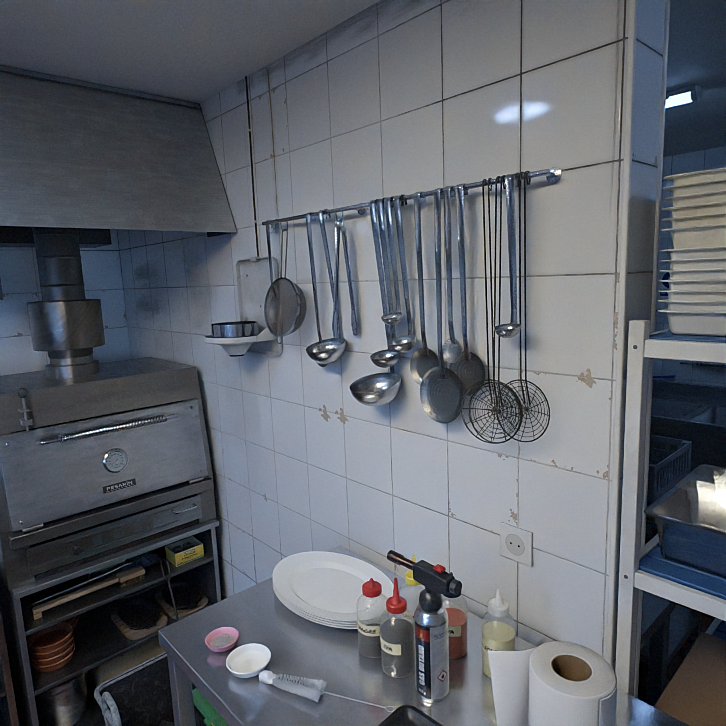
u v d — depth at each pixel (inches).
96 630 89.84
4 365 102.10
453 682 43.97
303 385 71.69
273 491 81.07
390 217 53.33
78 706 84.21
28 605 81.54
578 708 31.13
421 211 53.08
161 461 85.22
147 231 102.15
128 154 71.38
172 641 50.39
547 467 46.71
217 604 55.91
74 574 77.09
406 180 53.95
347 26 56.95
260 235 74.36
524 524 49.22
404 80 52.43
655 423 137.50
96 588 83.13
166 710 89.50
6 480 71.58
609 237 40.31
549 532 47.43
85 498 77.74
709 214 36.47
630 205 39.66
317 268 66.19
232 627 52.09
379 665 46.22
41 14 53.38
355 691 43.42
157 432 85.05
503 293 47.58
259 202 73.46
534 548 48.78
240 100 73.49
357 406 64.17
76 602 81.82
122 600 98.14
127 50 62.28
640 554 44.06
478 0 45.53
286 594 54.43
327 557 61.42
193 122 79.55
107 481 79.81
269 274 73.72
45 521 74.28
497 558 52.00
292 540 78.99
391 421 60.24
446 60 48.64
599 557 44.32
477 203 48.28
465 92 47.65
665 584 40.11
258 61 66.86
